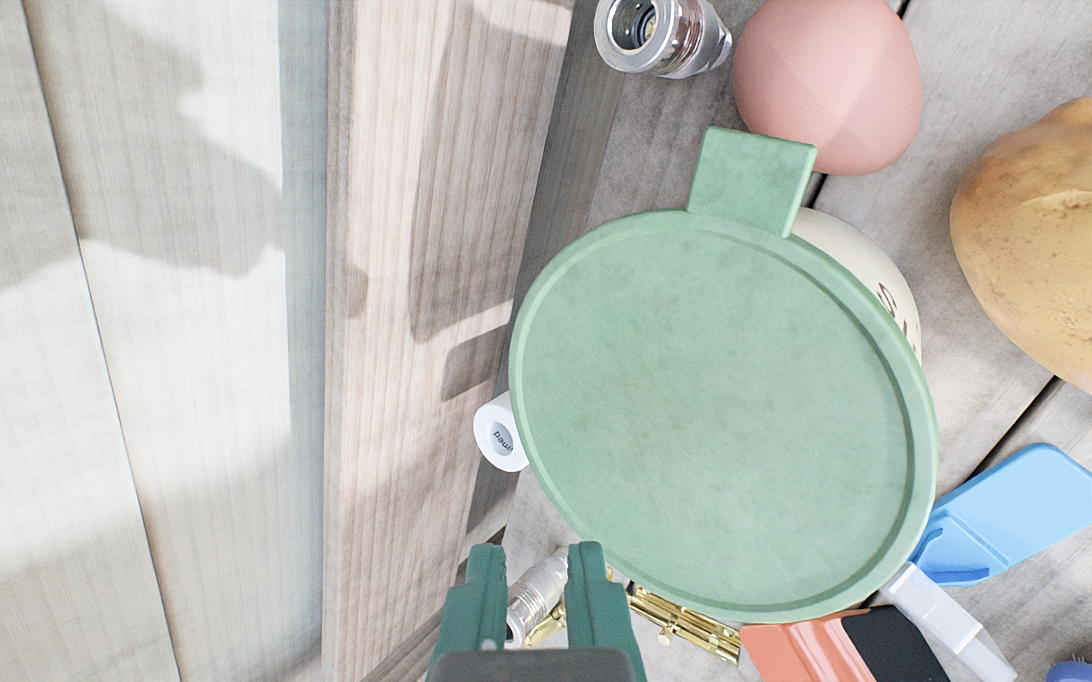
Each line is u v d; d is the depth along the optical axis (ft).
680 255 0.569
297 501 1.305
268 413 1.117
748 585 0.639
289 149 0.890
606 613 0.457
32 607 0.911
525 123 0.986
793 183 0.480
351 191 0.762
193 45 0.731
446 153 0.866
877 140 0.638
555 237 1.739
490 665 0.270
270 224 0.927
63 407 0.798
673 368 0.614
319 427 1.239
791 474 0.567
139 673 1.156
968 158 0.703
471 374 1.241
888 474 0.509
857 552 0.549
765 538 0.607
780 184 0.486
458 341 1.137
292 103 0.859
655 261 0.588
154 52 0.705
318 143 0.920
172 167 0.782
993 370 0.754
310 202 0.961
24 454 0.790
